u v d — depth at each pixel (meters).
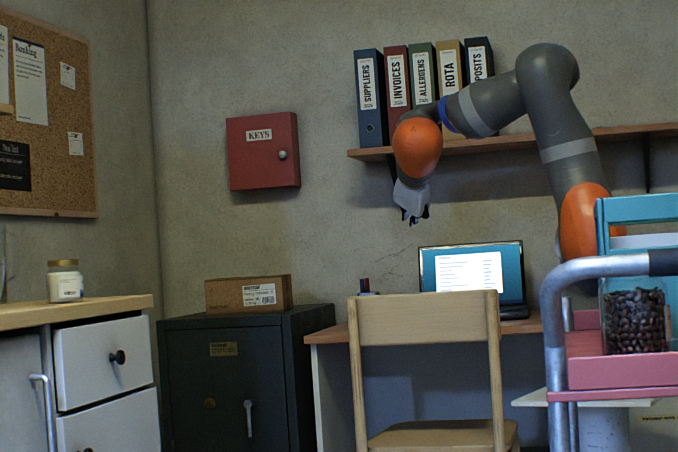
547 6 3.297
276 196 3.514
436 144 2.568
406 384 3.345
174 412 3.005
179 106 3.602
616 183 3.242
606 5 3.251
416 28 3.401
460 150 3.216
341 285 3.457
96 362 1.951
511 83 2.482
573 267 0.979
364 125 3.177
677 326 1.295
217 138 3.567
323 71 3.477
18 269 2.683
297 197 3.496
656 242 1.427
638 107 3.226
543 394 2.420
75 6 3.096
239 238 3.545
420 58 3.135
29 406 1.745
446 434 2.719
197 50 3.588
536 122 2.381
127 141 3.410
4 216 2.633
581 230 2.300
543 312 1.028
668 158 3.202
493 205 3.337
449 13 3.375
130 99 3.454
